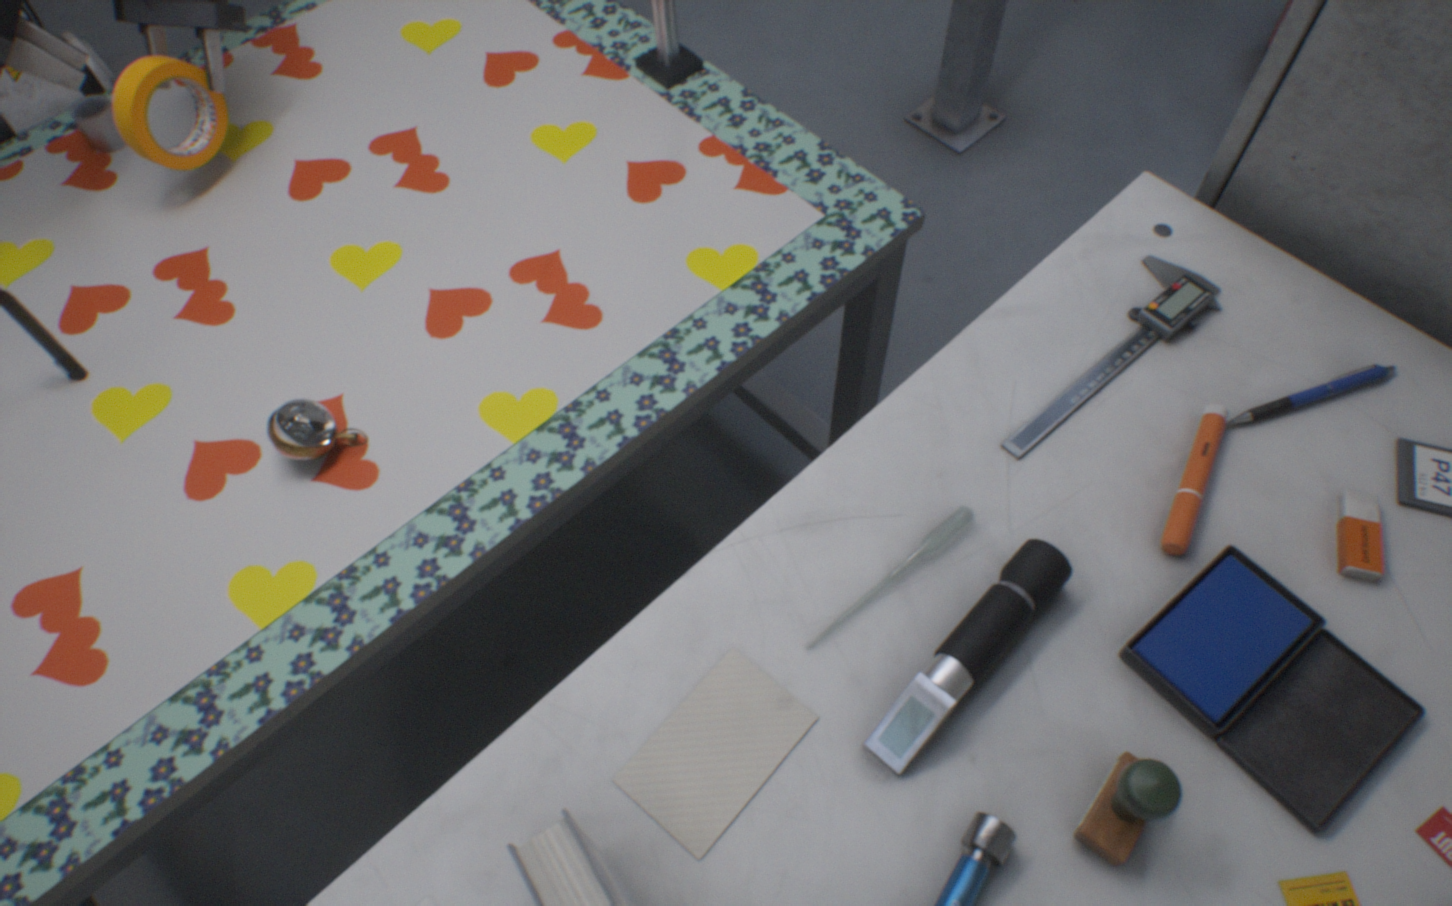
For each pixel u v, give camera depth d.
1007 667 0.618
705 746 0.595
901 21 2.390
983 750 0.593
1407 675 0.611
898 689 0.613
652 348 0.987
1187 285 0.750
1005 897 0.552
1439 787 0.577
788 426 1.550
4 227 1.085
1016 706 0.606
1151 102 2.230
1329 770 0.580
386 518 0.894
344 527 0.890
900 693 0.611
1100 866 0.559
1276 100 0.737
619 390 0.962
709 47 2.355
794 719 0.603
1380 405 0.711
